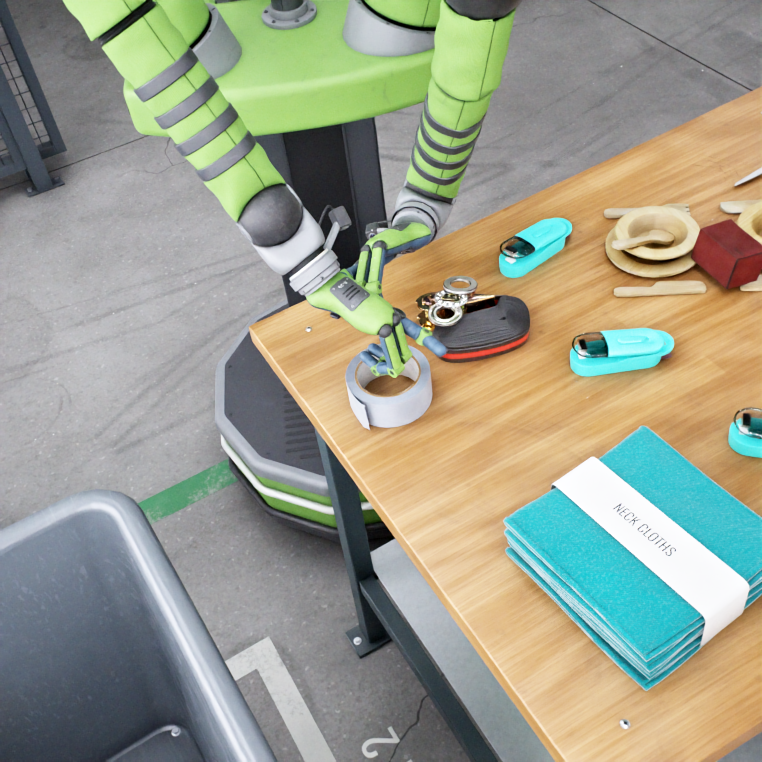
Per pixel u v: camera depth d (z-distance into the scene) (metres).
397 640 1.761
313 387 1.337
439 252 1.500
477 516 1.164
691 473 1.104
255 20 1.637
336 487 1.642
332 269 1.181
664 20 3.540
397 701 1.935
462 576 1.112
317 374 1.353
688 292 1.375
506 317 1.346
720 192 1.518
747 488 1.152
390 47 1.505
